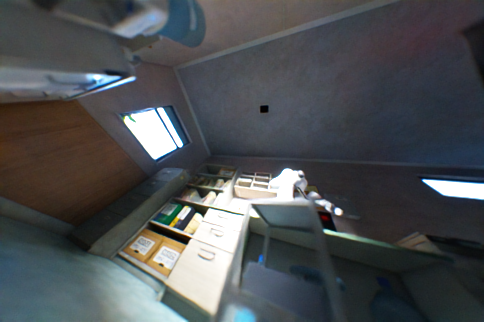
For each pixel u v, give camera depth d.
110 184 1.491
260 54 1.755
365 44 1.407
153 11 0.482
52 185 1.107
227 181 1.910
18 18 0.387
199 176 2.261
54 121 1.095
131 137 1.676
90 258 0.910
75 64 0.499
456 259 0.729
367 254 0.883
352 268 0.980
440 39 1.240
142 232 1.339
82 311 0.382
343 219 1.437
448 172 1.816
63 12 0.431
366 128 1.935
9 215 0.935
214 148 3.337
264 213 0.830
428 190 1.606
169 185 1.735
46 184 1.077
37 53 0.421
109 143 1.457
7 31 0.373
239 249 0.545
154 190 1.592
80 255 0.872
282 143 2.580
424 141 1.813
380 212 1.446
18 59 0.392
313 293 0.381
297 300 0.382
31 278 0.417
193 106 2.676
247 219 0.667
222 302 0.406
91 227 1.202
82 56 0.514
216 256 0.856
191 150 2.838
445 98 1.481
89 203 1.334
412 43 1.305
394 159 2.101
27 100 0.882
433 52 1.301
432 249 0.805
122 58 0.638
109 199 1.491
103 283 0.625
